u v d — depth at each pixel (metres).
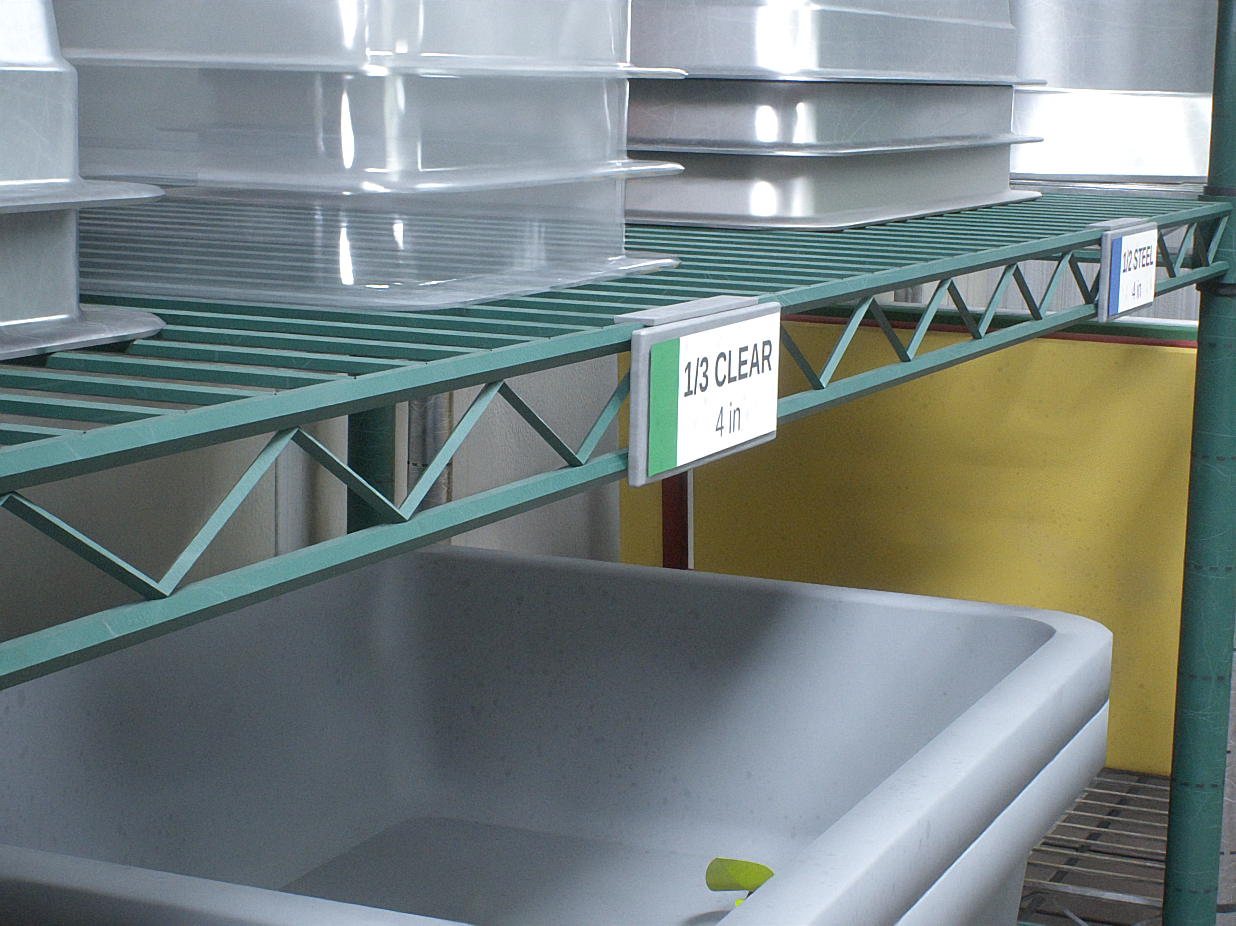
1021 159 1.284
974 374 1.434
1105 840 1.903
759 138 0.825
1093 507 1.423
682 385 0.518
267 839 1.136
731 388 0.544
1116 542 1.422
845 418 1.472
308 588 1.174
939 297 0.704
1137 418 1.401
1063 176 1.280
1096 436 1.413
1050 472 1.429
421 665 1.246
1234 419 1.122
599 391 1.666
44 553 1.120
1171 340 1.434
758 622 1.181
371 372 0.431
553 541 1.619
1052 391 1.417
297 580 0.390
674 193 0.839
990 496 1.447
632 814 1.207
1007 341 0.769
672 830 1.197
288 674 1.156
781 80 0.823
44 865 0.749
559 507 1.623
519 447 1.560
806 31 0.824
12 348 0.417
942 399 1.445
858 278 0.635
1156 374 1.391
